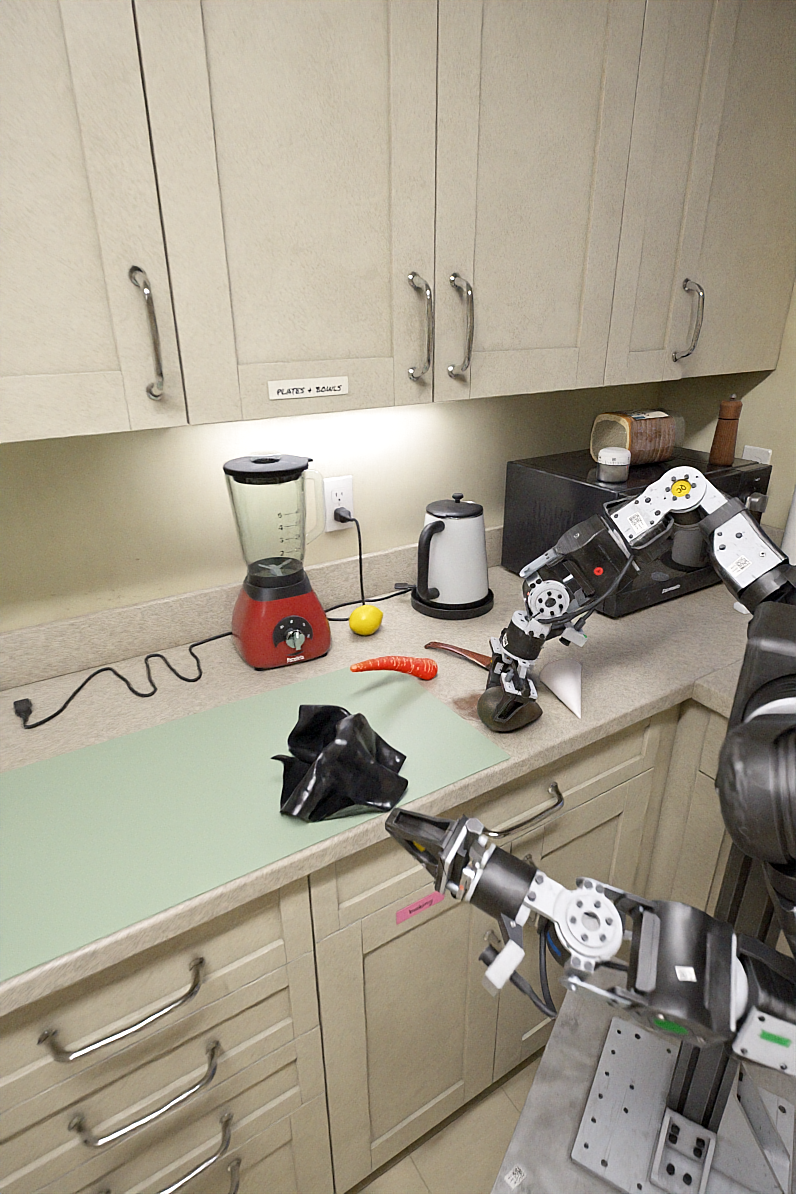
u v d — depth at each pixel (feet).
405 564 4.909
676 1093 2.753
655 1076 3.137
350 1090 3.418
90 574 3.801
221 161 2.530
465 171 3.043
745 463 4.827
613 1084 3.106
